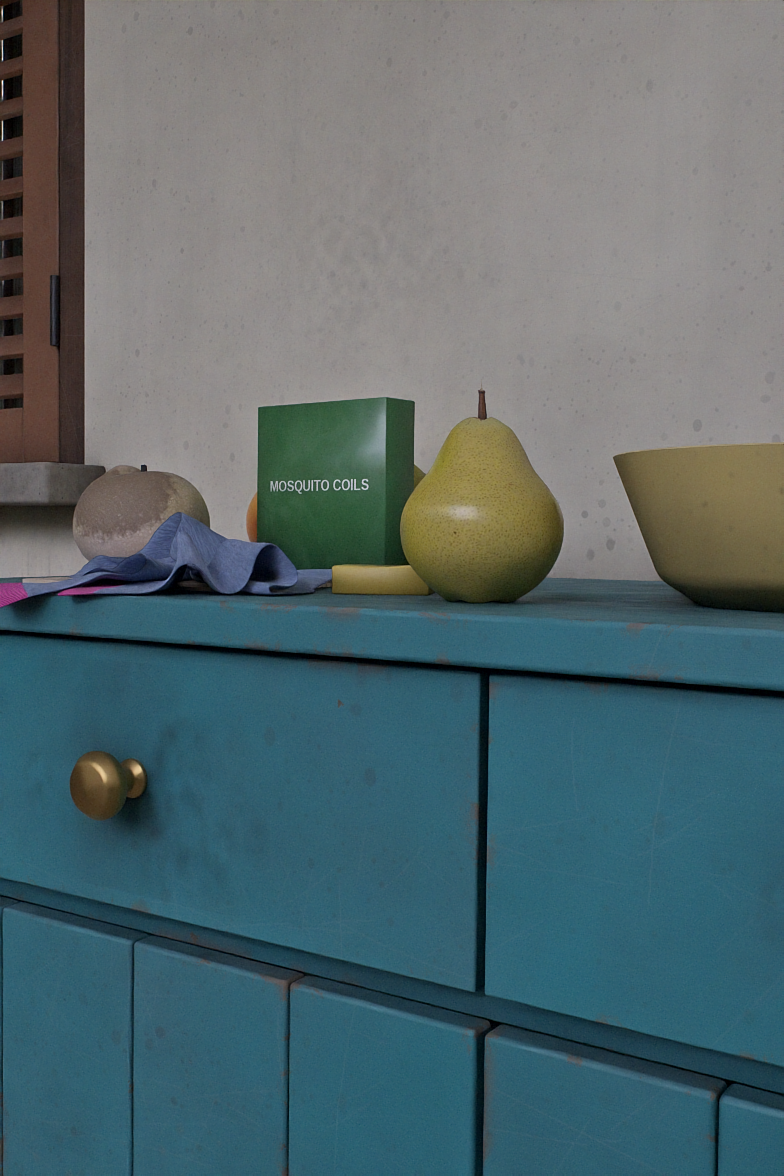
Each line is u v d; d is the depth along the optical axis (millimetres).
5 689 686
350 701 558
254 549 632
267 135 1113
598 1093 498
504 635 501
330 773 566
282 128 1103
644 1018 486
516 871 515
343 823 563
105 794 602
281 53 1102
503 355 990
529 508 565
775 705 454
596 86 939
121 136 1211
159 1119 632
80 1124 664
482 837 529
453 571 569
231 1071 604
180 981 621
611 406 941
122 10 1206
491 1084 524
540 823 508
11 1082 694
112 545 822
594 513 951
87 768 607
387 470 849
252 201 1125
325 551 884
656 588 771
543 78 963
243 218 1131
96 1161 658
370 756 553
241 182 1131
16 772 683
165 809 623
